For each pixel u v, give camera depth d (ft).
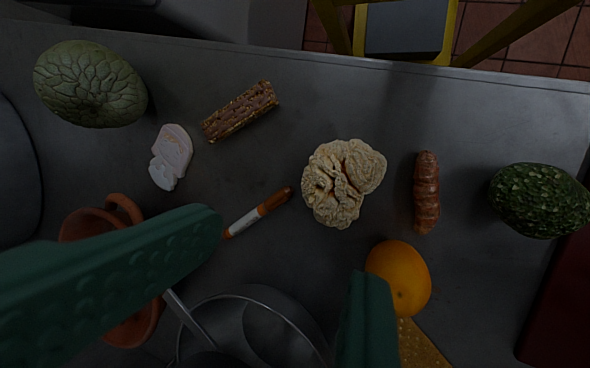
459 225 0.722
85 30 1.068
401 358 0.833
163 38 0.944
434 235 0.749
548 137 0.621
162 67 0.971
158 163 1.020
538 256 0.671
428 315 0.797
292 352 0.990
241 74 0.866
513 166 0.571
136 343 1.000
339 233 0.848
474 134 0.671
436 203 0.665
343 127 0.782
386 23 2.500
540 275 0.677
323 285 0.903
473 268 0.729
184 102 0.965
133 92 0.882
